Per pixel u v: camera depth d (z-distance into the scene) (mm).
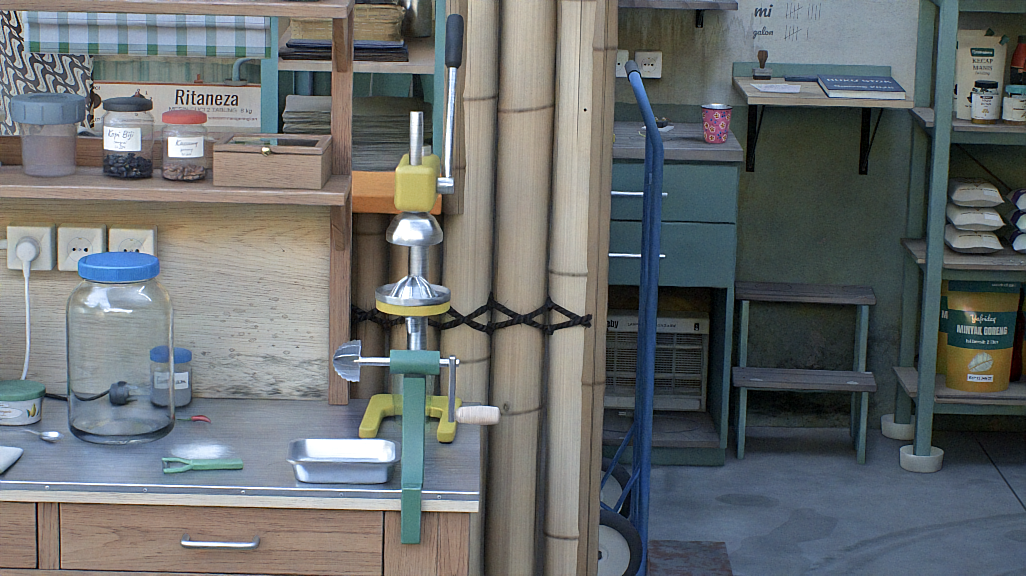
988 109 6315
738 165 6297
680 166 6277
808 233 6790
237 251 3892
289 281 3903
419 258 3823
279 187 3710
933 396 6484
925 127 6544
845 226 6787
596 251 3940
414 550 3513
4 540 3501
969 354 6525
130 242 3845
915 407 6899
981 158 6750
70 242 3844
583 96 3892
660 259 6328
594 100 3893
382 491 3478
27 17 4163
